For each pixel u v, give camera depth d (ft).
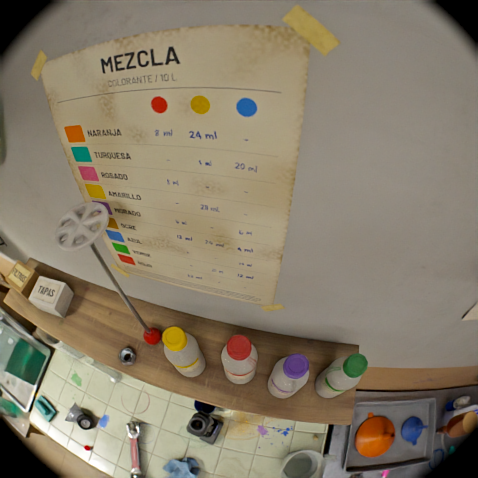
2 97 0.765
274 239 1.059
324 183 0.823
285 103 0.658
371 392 2.508
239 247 1.145
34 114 0.831
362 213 0.866
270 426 2.366
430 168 0.663
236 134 0.765
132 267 1.532
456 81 0.444
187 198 1.006
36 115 0.834
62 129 0.868
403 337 1.458
